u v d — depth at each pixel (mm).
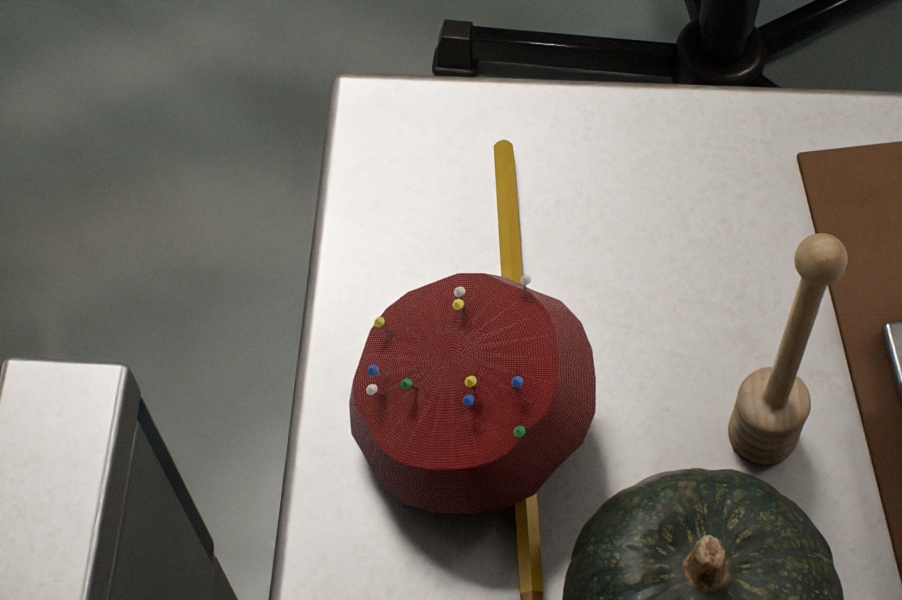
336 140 527
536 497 461
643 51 1746
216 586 642
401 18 1860
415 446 437
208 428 1632
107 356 1674
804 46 1818
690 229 506
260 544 1573
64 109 1821
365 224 511
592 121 526
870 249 496
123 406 488
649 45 1750
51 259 1731
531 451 434
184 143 1793
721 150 519
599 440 474
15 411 486
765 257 500
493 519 464
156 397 1650
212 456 1618
